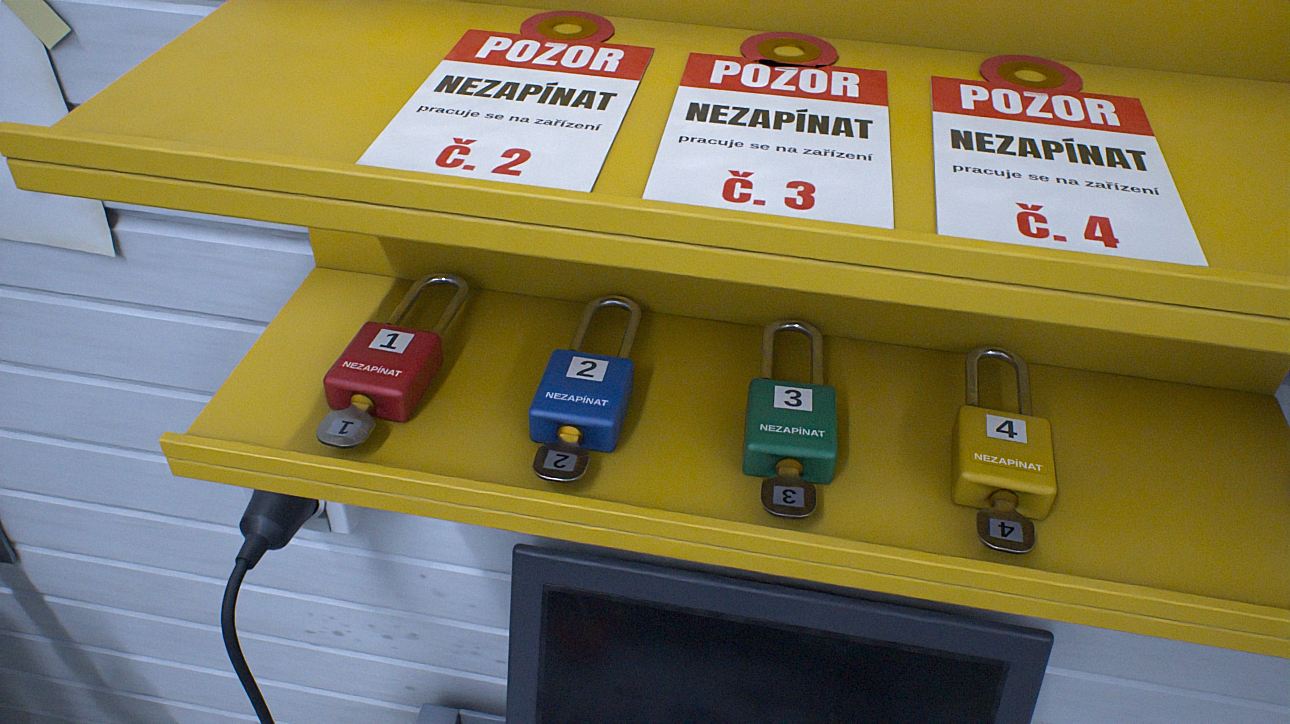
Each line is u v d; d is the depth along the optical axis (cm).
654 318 51.1
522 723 66.6
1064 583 37.6
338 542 69.6
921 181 32.3
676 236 29.0
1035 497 40.5
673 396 46.6
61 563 77.5
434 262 52.3
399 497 41.5
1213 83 39.0
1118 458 44.3
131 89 35.7
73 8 47.8
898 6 40.2
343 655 78.3
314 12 41.8
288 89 36.1
